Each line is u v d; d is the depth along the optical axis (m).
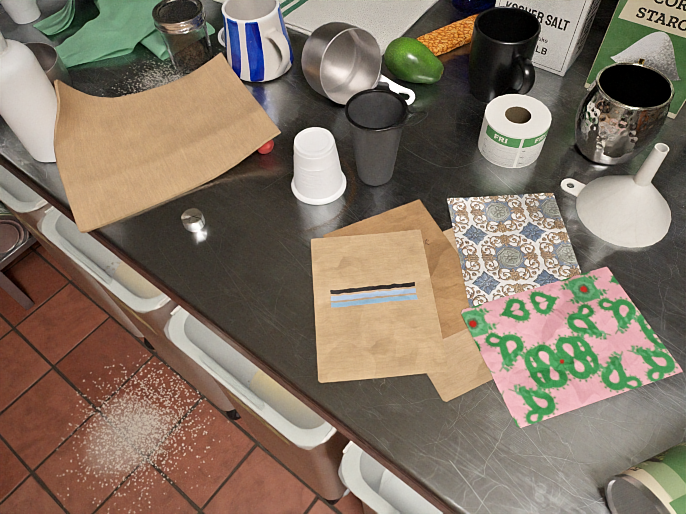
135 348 1.560
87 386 1.500
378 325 0.556
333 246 0.615
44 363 1.546
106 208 0.660
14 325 1.622
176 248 0.627
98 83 0.809
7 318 1.637
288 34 0.859
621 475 0.421
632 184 0.586
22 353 1.568
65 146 0.686
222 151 0.699
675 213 0.625
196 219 0.628
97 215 0.654
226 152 0.697
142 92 0.782
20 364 1.548
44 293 1.682
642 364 0.522
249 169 0.694
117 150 0.717
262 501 1.312
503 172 0.672
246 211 0.654
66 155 0.684
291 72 0.804
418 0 0.884
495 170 0.675
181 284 0.598
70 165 0.681
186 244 0.630
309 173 0.621
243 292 0.589
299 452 0.861
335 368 0.532
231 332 0.564
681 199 0.636
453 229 0.624
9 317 1.638
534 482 0.467
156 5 0.762
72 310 1.642
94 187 0.675
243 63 0.768
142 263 0.619
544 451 0.481
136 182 0.683
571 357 0.529
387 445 0.490
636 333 0.540
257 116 0.716
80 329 1.604
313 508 1.299
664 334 0.540
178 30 0.744
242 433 1.408
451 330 0.549
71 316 1.631
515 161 0.666
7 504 1.333
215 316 0.573
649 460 0.427
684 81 0.671
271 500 1.312
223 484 1.341
